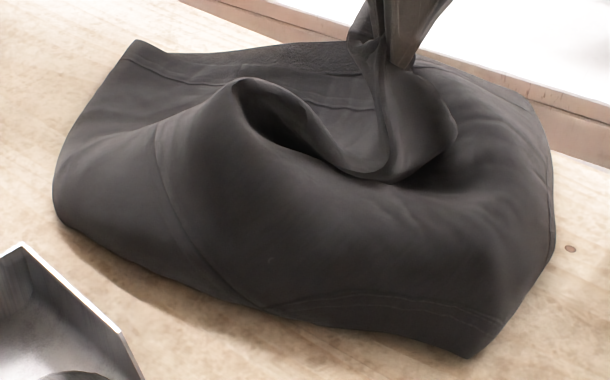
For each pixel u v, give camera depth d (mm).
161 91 494
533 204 382
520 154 401
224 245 362
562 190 444
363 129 452
